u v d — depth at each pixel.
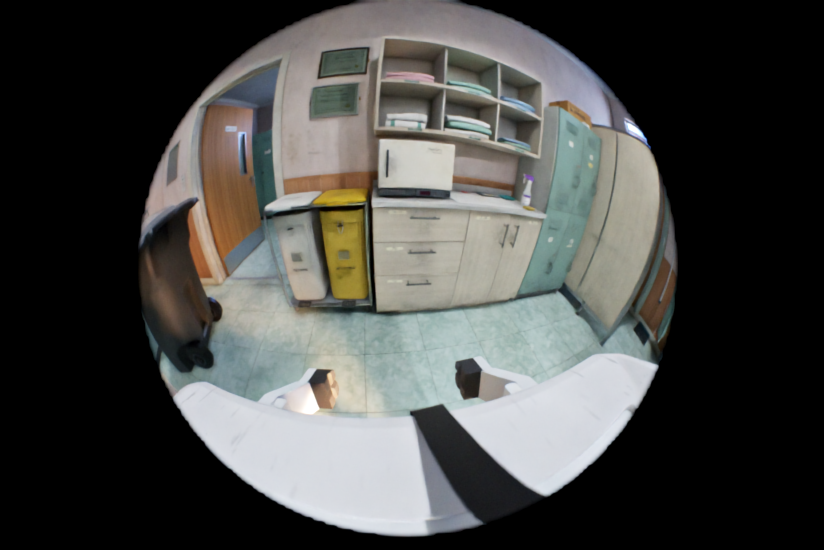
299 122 1.020
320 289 1.359
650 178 0.426
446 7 0.417
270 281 1.728
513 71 0.752
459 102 1.061
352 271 1.311
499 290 1.485
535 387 0.050
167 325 0.443
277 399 0.058
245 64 0.460
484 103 0.972
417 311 1.551
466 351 1.223
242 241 1.991
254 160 2.758
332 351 1.162
